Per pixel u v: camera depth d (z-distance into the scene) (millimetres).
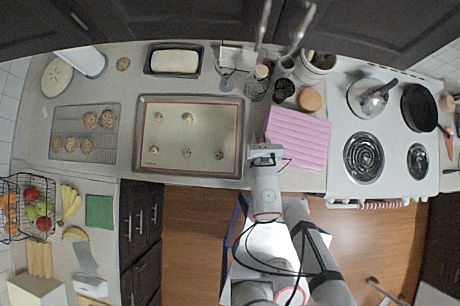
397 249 1626
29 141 840
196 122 836
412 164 802
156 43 863
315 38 326
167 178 818
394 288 1575
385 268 1607
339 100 850
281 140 726
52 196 809
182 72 811
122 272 896
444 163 813
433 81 777
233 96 852
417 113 826
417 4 187
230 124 835
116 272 782
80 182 817
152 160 821
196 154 823
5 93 666
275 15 283
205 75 864
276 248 798
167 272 1634
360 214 1676
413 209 1669
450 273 1135
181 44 874
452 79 763
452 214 1279
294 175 816
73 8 272
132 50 883
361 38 302
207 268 1639
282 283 611
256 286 574
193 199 1706
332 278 328
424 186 803
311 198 1699
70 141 810
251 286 568
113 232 793
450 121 839
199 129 833
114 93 859
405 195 808
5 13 217
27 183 815
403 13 213
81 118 833
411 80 796
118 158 828
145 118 840
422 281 1447
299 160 717
